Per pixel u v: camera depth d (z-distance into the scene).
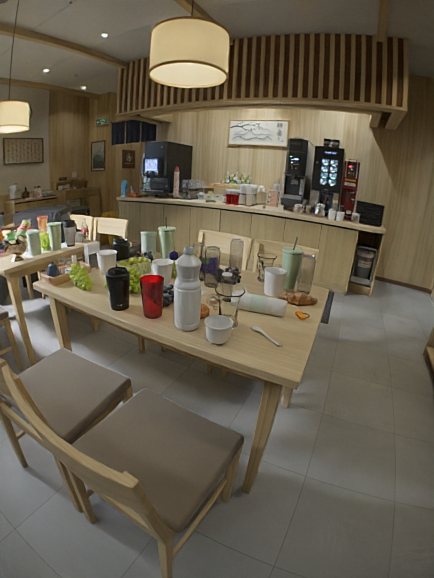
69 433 0.782
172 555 0.608
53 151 4.833
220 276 1.292
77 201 5.332
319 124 3.456
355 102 2.376
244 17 2.158
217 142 4.256
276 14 2.027
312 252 1.694
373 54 2.078
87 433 0.792
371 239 3.651
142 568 0.709
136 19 2.201
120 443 0.774
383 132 3.080
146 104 3.506
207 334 0.814
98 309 0.981
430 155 2.868
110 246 4.526
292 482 1.076
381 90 2.216
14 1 1.445
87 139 5.467
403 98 2.119
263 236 3.407
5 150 3.934
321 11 1.827
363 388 1.662
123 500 0.388
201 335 0.865
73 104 4.840
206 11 2.082
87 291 1.121
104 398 0.946
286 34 2.412
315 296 1.197
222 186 4.105
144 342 1.949
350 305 2.895
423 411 1.417
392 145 3.083
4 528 0.722
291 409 1.511
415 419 1.365
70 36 2.378
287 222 3.208
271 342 0.844
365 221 2.942
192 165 4.598
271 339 0.850
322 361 1.948
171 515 0.578
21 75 3.245
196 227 3.809
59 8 1.759
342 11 1.742
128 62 3.413
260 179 4.150
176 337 0.846
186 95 3.205
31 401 0.566
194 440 0.812
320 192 3.154
